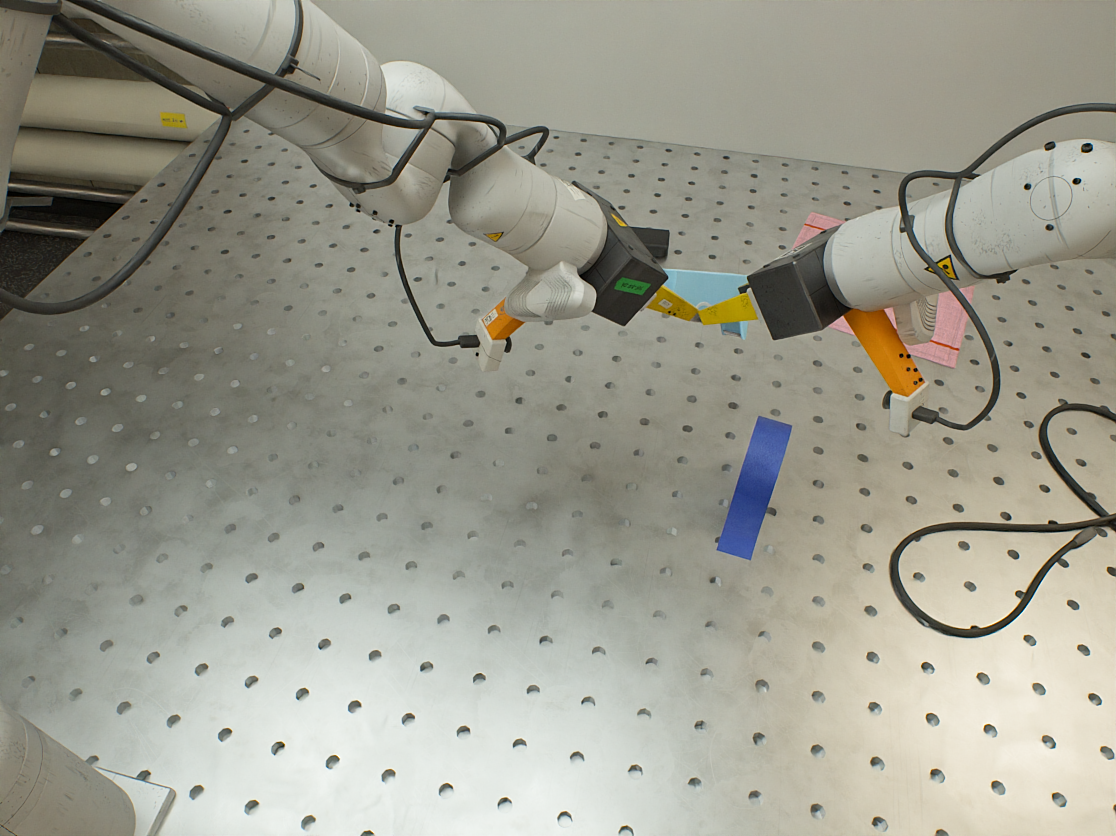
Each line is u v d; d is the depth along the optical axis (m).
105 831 0.560
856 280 0.573
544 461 0.877
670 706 0.688
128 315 1.043
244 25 0.353
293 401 0.937
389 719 0.677
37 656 0.711
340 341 1.013
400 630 0.735
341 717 0.678
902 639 0.732
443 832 0.616
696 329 1.032
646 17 1.220
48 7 0.254
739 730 0.673
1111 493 0.852
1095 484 0.860
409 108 0.487
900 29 1.151
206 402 0.934
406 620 0.742
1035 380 0.973
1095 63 1.122
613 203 1.237
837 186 1.281
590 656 0.719
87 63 2.201
